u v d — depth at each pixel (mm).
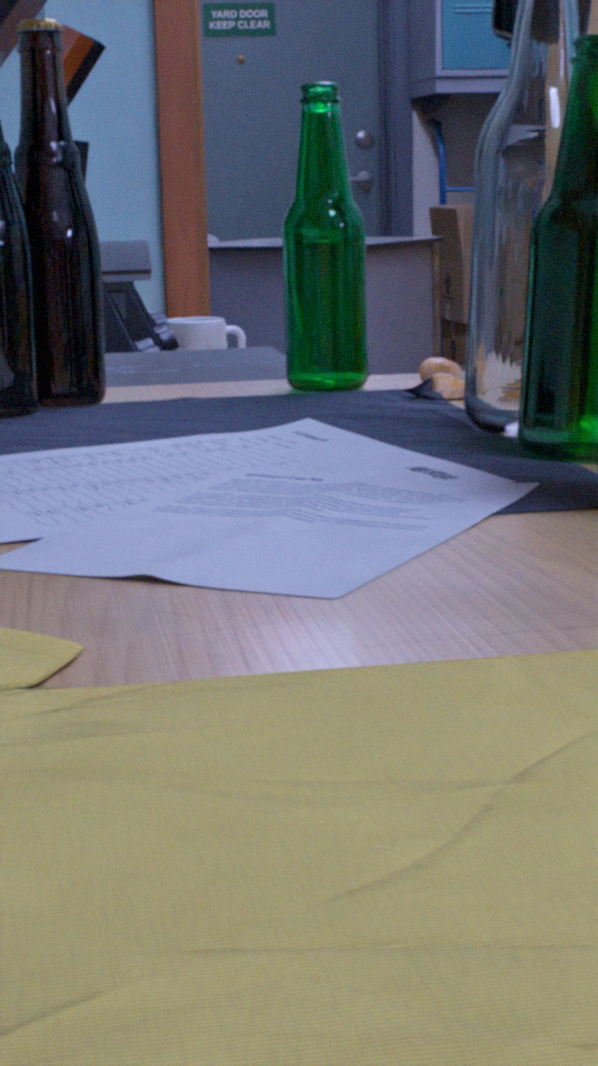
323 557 620
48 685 471
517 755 390
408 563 609
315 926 303
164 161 2850
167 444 887
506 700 431
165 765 389
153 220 2882
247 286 3418
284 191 6021
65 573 605
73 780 381
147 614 546
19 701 445
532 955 289
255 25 5891
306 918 306
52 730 417
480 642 502
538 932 298
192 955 293
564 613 533
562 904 309
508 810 356
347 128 6014
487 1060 255
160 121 2836
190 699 442
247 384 1169
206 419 981
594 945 292
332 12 5927
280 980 283
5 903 316
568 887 316
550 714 419
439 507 704
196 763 390
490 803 360
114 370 1455
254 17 5885
